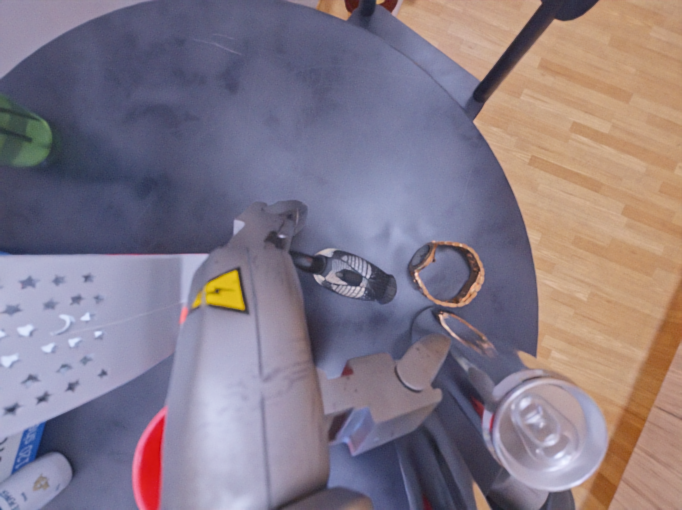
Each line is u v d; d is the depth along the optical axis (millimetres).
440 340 124
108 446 239
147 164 237
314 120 233
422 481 157
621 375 954
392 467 233
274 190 234
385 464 233
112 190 238
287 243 120
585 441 104
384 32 522
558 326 958
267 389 56
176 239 237
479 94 503
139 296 131
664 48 946
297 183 234
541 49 955
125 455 238
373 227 233
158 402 238
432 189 231
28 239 240
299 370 62
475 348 135
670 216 948
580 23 952
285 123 234
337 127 233
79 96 238
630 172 950
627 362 953
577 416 103
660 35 946
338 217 233
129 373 125
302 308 78
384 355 106
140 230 237
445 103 231
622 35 949
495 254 231
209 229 236
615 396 955
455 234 231
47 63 238
